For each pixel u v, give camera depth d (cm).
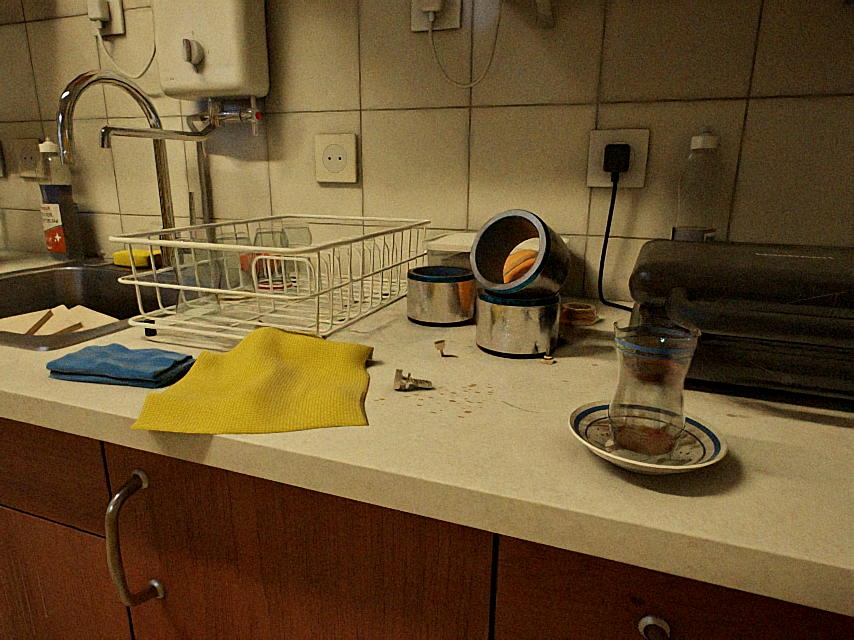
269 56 101.1
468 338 69.1
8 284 105.3
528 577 41.4
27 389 52.3
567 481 37.5
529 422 46.2
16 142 127.8
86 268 114.9
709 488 36.8
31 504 62.0
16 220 135.5
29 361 59.8
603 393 52.4
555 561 40.3
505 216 61.4
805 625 35.0
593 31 81.8
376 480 39.2
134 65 112.1
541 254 57.6
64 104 88.1
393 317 78.6
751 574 31.5
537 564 40.9
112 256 127.0
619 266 88.5
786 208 78.6
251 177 108.7
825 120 74.6
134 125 115.8
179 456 45.8
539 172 89.3
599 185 85.8
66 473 58.4
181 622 57.6
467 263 83.2
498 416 47.3
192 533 53.6
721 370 50.8
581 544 34.8
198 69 97.3
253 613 53.3
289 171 105.4
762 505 35.0
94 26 112.2
